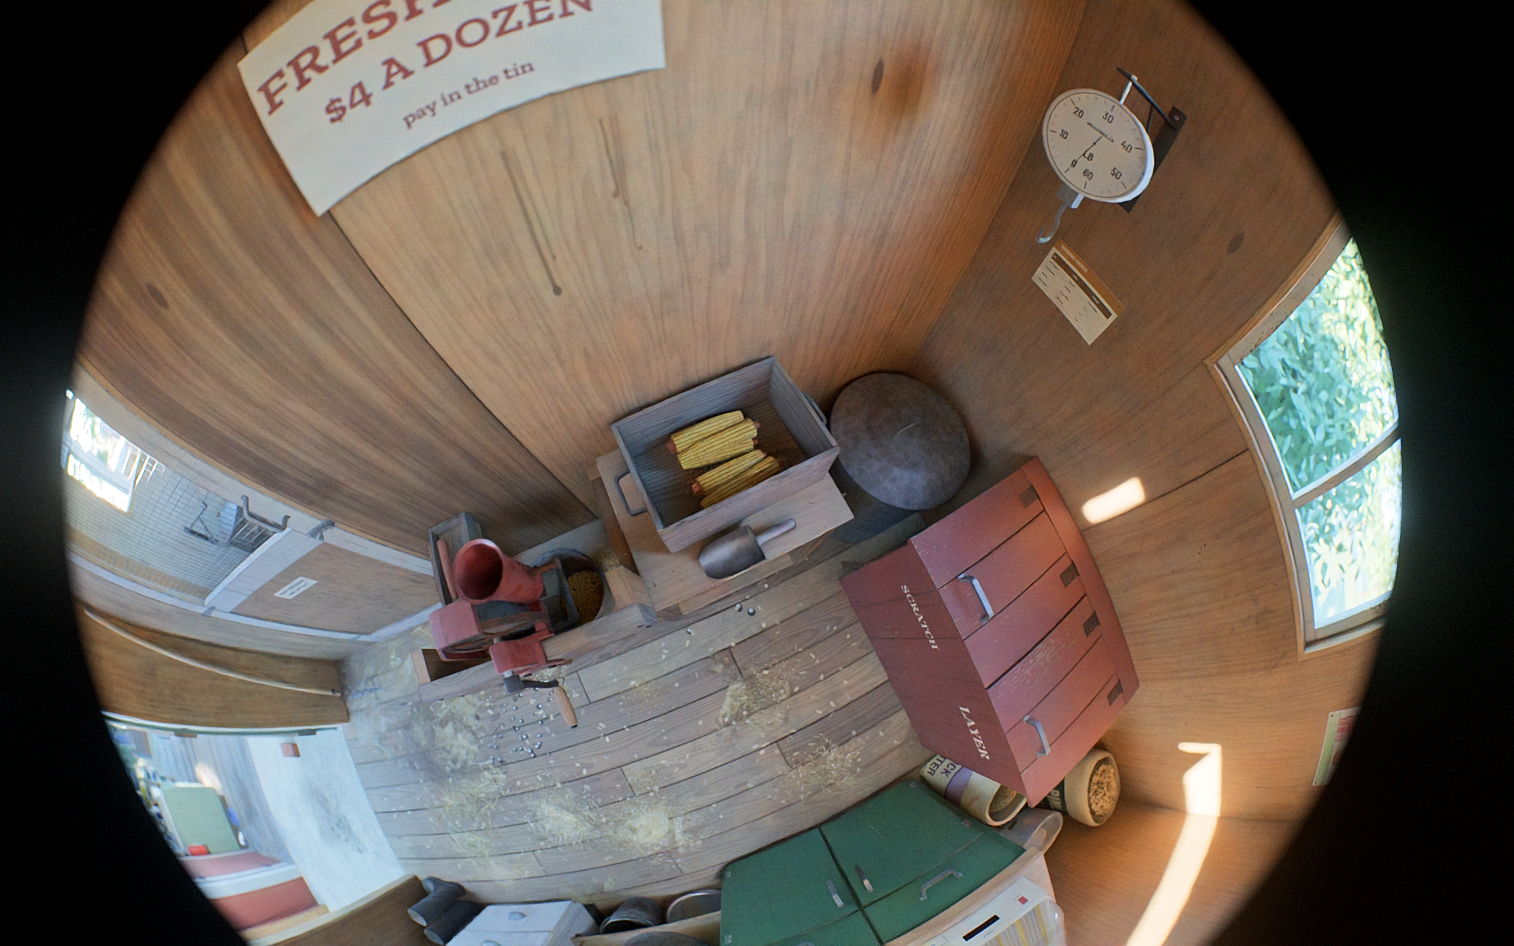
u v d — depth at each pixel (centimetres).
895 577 101.8
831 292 78.1
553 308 52.8
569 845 110.3
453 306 42.9
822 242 63.5
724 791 123.3
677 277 58.7
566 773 123.4
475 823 109.2
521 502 97.8
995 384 97.7
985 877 47.8
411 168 24.0
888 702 135.8
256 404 30.2
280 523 49.7
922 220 65.5
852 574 132.5
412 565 95.9
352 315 33.6
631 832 114.9
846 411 112.3
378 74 11.5
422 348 45.3
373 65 10.3
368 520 68.5
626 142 34.8
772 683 139.6
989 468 113.5
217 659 53.8
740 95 33.4
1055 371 75.9
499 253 40.3
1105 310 55.2
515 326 52.0
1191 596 48.9
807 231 59.8
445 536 86.7
